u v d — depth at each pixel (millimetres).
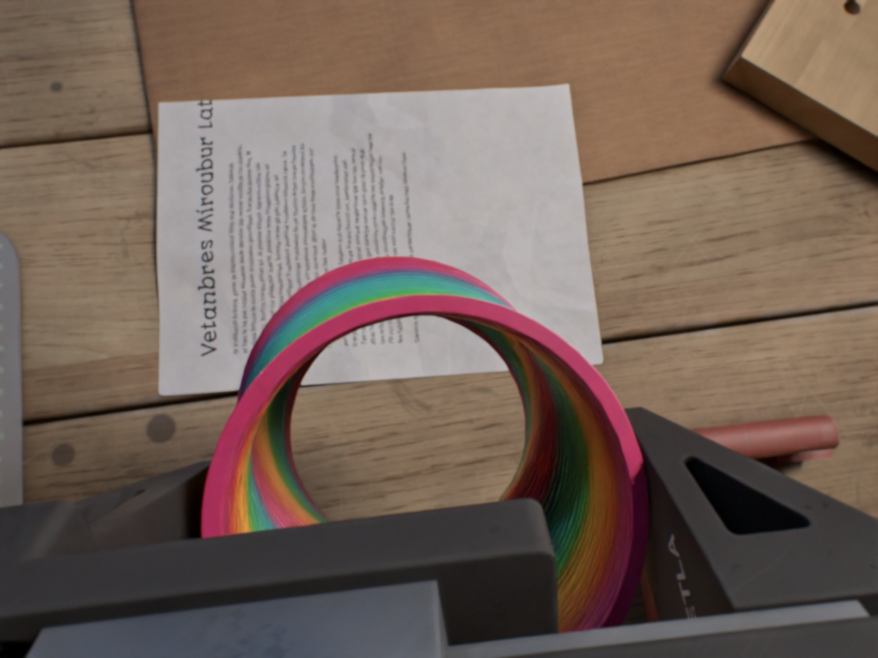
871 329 296
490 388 281
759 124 312
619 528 108
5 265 280
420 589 58
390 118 302
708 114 312
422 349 283
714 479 100
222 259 284
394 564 58
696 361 288
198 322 280
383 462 272
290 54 308
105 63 307
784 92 301
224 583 59
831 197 310
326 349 281
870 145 299
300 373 170
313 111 301
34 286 281
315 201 291
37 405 270
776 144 310
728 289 297
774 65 297
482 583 59
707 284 297
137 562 62
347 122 301
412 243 292
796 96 299
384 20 315
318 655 54
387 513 267
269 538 63
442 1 319
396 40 313
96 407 272
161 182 290
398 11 316
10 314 275
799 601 76
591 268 296
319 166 295
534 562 58
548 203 298
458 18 317
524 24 318
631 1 324
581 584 116
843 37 303
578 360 103
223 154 294
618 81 314
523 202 297
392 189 294
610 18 321
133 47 309
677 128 309
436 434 275
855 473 281
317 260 287
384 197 293
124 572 61
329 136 299
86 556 64
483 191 296
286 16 312
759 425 262
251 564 60
